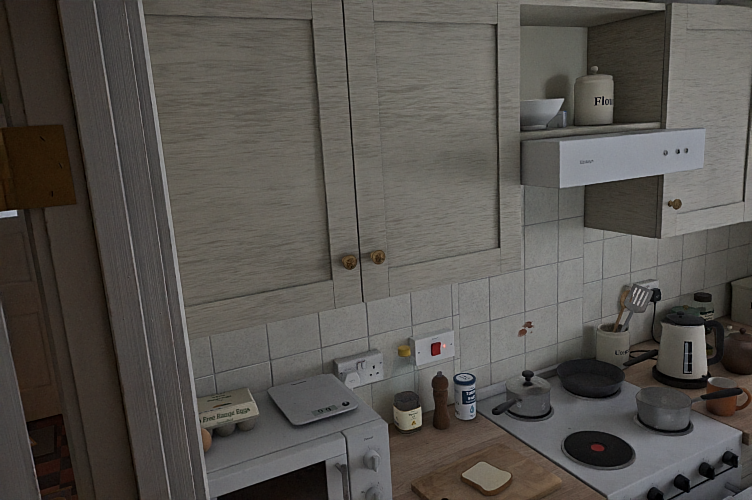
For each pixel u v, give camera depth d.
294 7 1.170
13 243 3.696
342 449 1.283
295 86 1.206
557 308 2.088
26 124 0.542
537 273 2.013
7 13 0.518
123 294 0.590
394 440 1.731
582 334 2.169
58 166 0.553
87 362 0.595
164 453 0.648
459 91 1.394
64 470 3.322
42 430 3.787
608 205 1.975
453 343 1.843
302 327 1.630
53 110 0.546
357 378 1.671
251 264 1.224
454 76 1.380
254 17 1.138
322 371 1.685
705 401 1.848
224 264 1.197
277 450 1.245
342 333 1.693
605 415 1.796
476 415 1.847
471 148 1.437
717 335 1.973
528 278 1.997
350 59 1.243
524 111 1.635
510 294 1.971
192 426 0.663
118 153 0.568
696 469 1.585
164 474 0.640
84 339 0.591
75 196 0.566
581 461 1.558
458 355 1.909
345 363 1.670
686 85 1.767
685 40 1.720
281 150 1.214
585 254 2.107
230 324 1.216
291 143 1.221
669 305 2.382
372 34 1.258
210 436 1.249
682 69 1.735
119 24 0.559
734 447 1.657
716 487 1.636
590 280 2.141
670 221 1.824
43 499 3.059
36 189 0.549
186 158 1.129
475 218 1.478
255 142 1.186
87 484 0.620
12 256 3.705
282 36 1.176
